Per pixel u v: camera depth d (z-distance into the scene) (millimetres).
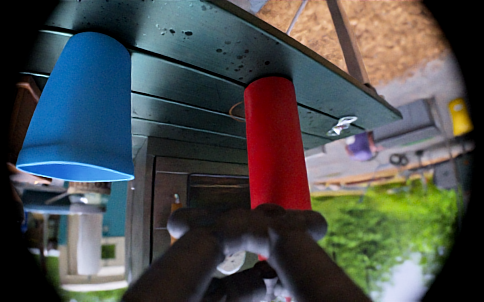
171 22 133
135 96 220
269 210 103
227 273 339
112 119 123
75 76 111
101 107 116
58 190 856
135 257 341
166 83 202
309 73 199
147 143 337
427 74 1344
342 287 52
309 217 99
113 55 132
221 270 334
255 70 191
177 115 272
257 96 195
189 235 79
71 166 146
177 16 129
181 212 102
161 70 182
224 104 250
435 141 3213
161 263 63
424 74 1346
